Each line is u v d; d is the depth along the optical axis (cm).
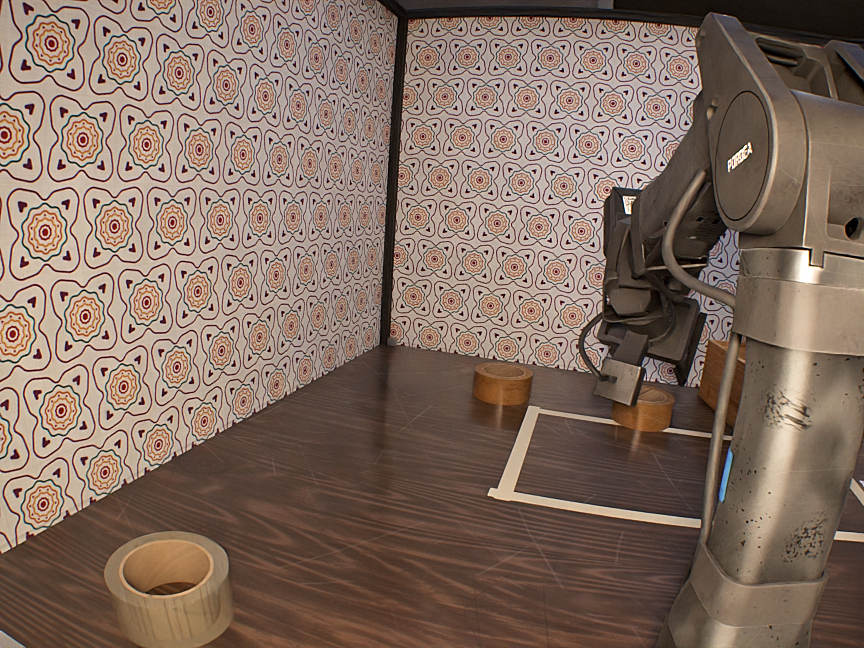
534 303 119.5
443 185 120.8
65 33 41.7
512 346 123.0
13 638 32.6
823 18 118.0
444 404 94.7
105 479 55.3
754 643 18.6
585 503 63.6
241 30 66.9
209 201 68.0
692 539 55.2
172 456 66.6
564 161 111.4
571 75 107.1
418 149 120.9
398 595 45.9
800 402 17.7
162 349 63.3
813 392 17.5
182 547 42.9
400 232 126.2
